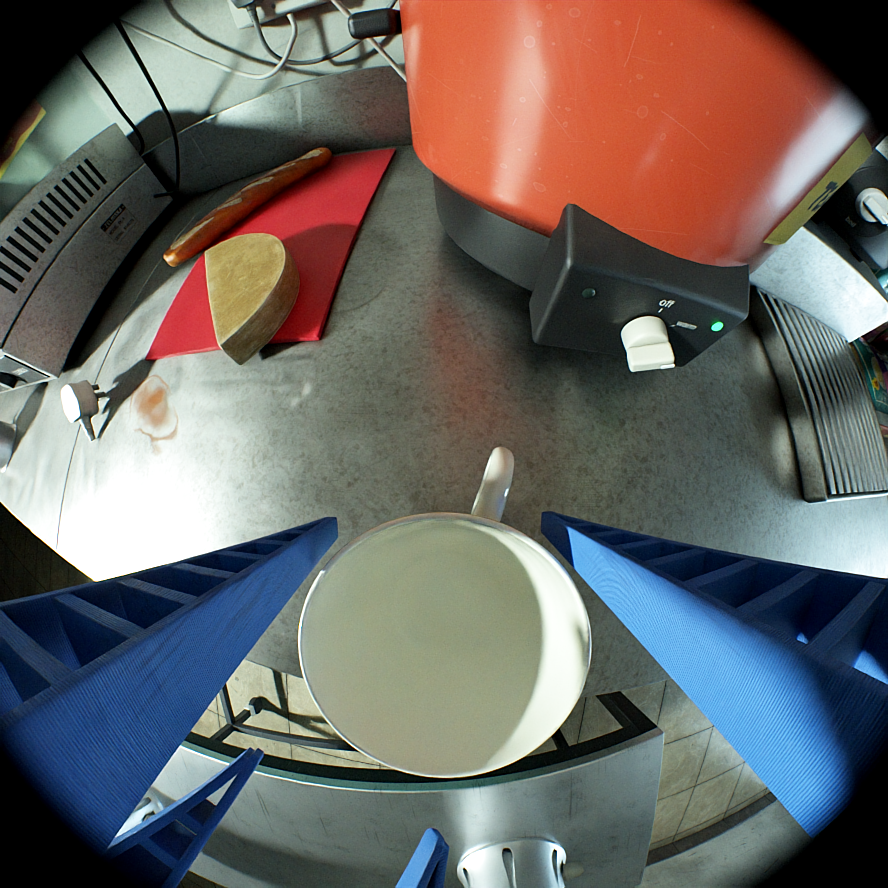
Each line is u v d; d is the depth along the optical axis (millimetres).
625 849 138
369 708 74
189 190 262
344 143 253
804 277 130
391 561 113
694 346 119
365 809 186
